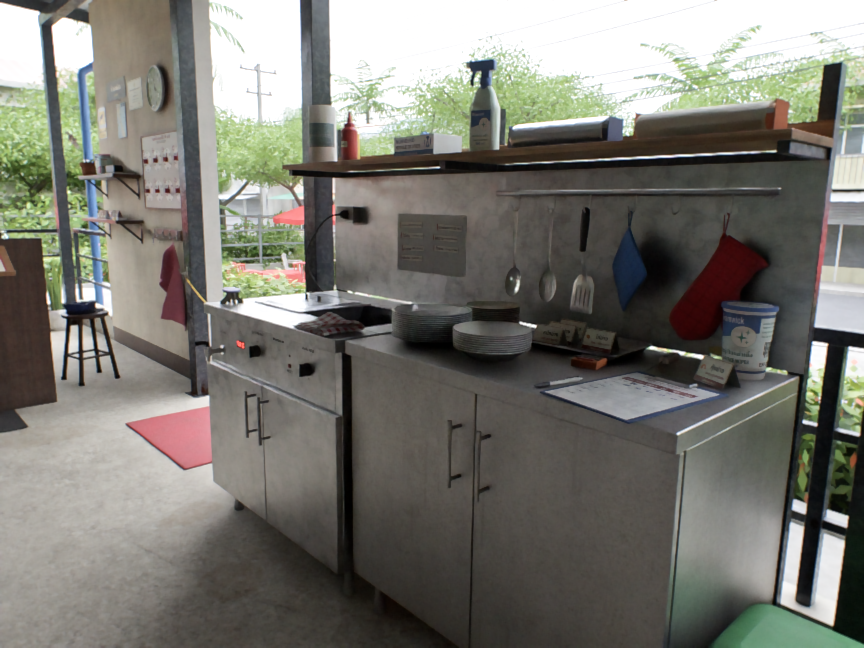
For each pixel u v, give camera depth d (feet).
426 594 5.602
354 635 6.138
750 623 4.335
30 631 6.127
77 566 7.226
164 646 5.947
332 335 6.198
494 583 4.954
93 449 10.631
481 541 5.009
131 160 16.179
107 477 9.563
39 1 19.380
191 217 12.983
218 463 8.329
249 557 7.461
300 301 8.054
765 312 4.635
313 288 9.742
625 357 5.465
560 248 6.458
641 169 5.718
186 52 12.463
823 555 7.720
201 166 13.301
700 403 4.179
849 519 4.696
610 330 6.138
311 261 9.698
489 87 6.200
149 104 14.506
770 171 4.937
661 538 3.844
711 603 4.346
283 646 5.971
